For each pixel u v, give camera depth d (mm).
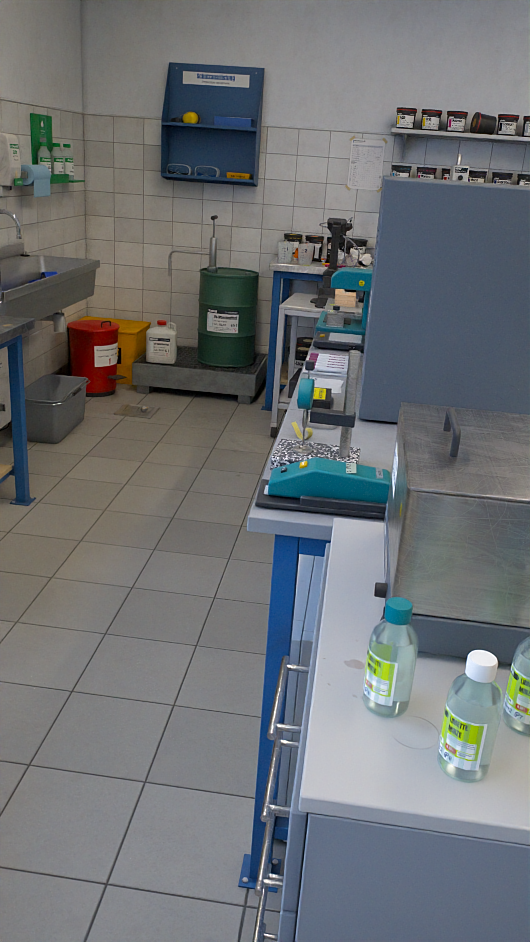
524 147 4809
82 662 2390
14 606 2653
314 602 1733
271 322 4723
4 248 4130
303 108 4887
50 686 2275
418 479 884
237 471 3923
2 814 1832
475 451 986
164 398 4997
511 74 4681
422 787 744
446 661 938
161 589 2819
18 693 2237
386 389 1881
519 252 1735
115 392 5049
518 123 4768
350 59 4759
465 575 889
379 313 1820
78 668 2362
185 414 4721
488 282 1766
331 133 4916
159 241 5284
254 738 2128
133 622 2611
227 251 5252
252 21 4752
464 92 4745
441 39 4662
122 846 1771
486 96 4738
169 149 5064
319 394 2021
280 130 4947
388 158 4926
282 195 5083
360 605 1044
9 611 2623
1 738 2064
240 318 4942
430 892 746
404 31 4671
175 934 1580
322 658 927
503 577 884
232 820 1861
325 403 1975
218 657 2460
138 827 1823
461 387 1857
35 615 2611
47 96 4493
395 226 1748
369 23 4679
